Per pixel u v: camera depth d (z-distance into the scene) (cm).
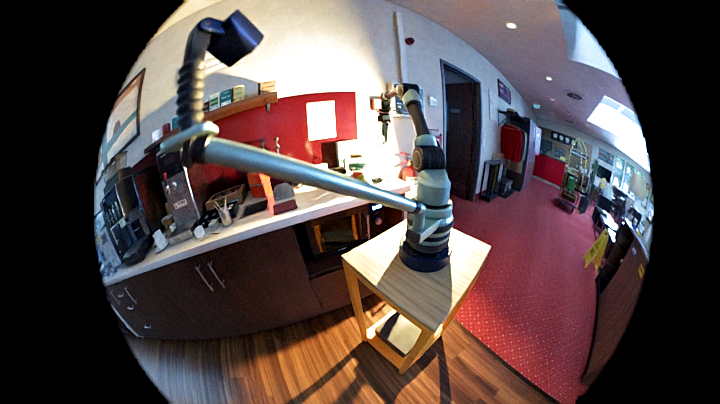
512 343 66.0
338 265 96.7
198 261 48.5
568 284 82.0
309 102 102.5
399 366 66.7
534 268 122.2
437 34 116.6
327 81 101.7
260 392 43.2
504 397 31.0
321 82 100.0
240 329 72.3
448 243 48.4
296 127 106.1
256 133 92.1
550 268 112.7
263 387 47.8
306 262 98.4
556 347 39.0
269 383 52.4
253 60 64.4
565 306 64.5
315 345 88.4
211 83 53.8
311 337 94.0
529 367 40.8
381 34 97.1
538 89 186.0
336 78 103.6
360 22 83.2
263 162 14.3
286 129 102.9
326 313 114.7
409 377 66.7
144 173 30.1
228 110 62.9
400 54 113.2
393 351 75.3
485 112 211.5
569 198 208.3
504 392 34.5
